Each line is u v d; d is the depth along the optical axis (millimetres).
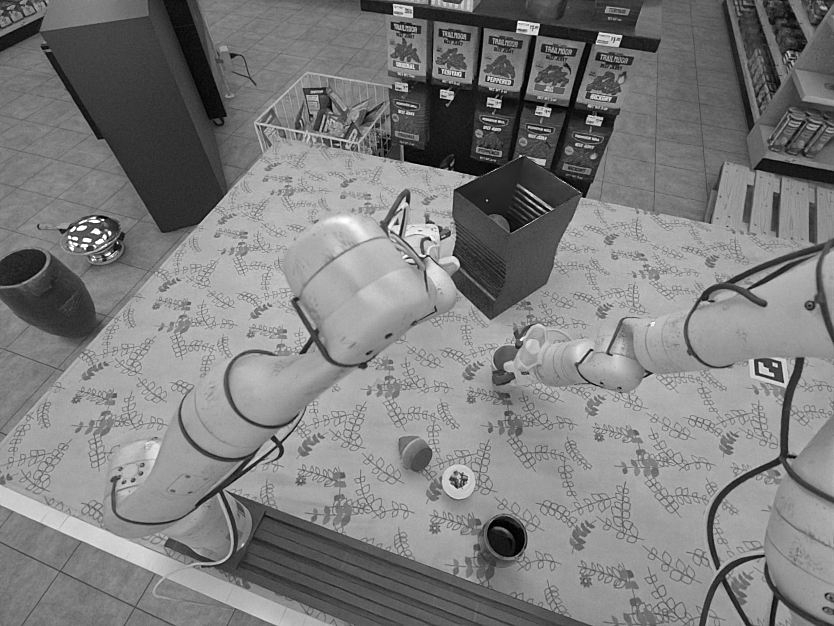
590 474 896
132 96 1942
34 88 3509
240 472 586
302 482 884
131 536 528
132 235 2498
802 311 340
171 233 2508
